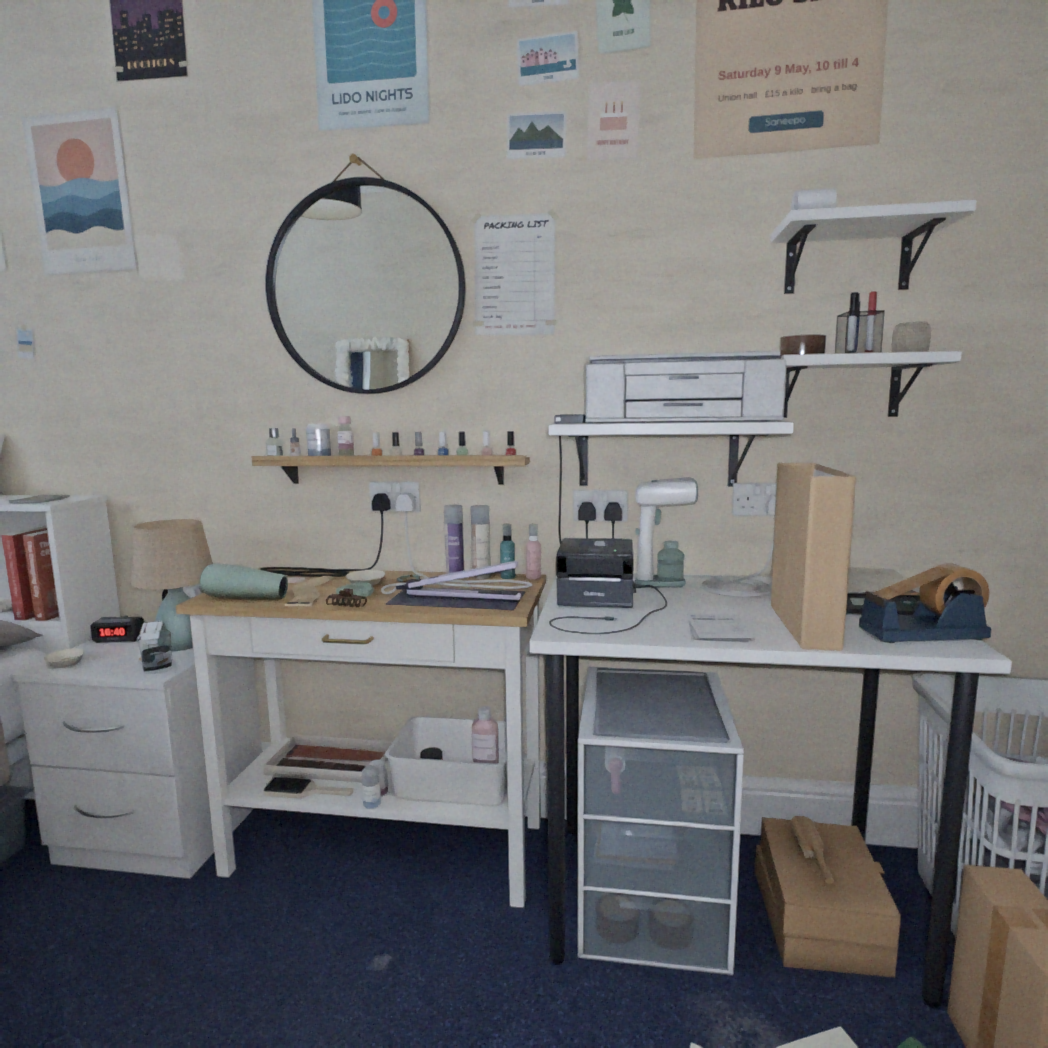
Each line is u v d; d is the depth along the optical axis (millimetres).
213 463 1954
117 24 1774
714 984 1399
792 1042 1270
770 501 1698
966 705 1222
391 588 1718
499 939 1524
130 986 1414
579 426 1378
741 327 1668
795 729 1826
